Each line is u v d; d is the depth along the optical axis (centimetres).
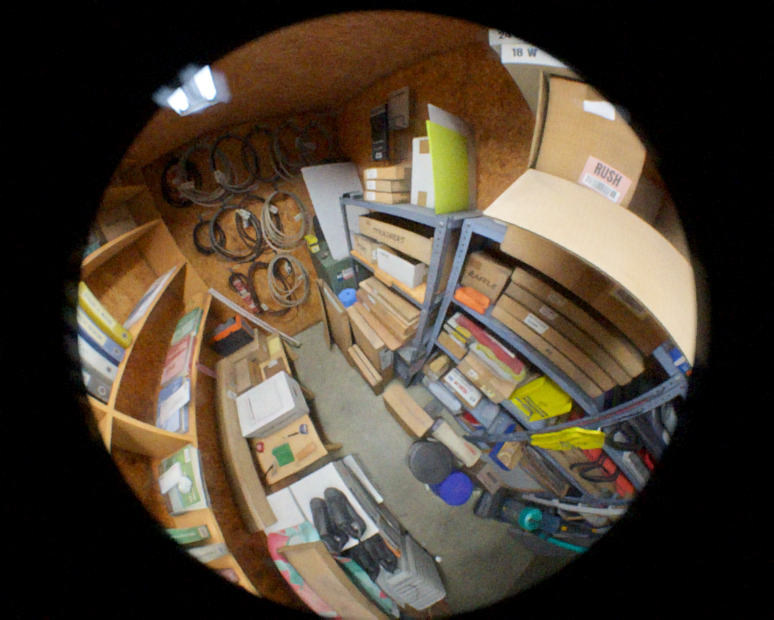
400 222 73.3
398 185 51.7
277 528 36.7
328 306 141.7
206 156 48.1
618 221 6.9
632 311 9.9
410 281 72.0
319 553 25.5
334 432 134.4
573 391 32.7
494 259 55.3
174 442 22.7
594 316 24.8
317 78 31.7
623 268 6.0
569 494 42.9
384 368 131.9
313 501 49.4
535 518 36.1
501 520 59.3
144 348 34.4
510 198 13.8
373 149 64.7
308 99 50.5
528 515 39.8
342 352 186.0
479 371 66.6
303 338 212.8
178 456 20.4
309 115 71.3
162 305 55.7
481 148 41.7
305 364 185.7
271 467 72.2
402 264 70.2
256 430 73.2
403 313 86.7
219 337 98.0
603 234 7.6
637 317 9.3
